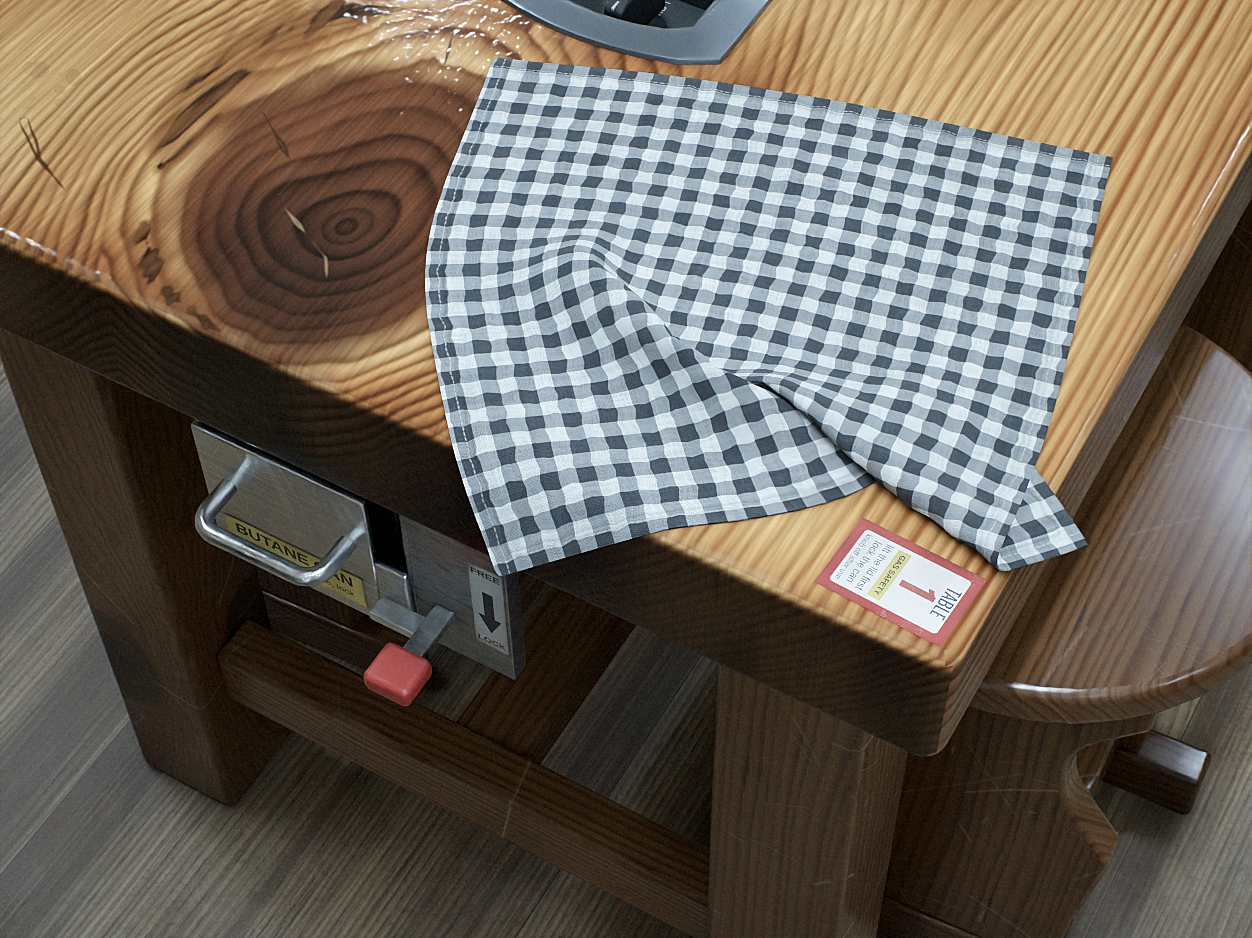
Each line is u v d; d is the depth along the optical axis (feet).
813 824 3.984
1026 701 4.039
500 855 5.438
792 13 3.837
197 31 3.824
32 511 6.141
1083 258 3.446
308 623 5.743
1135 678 4.041
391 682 3.555
